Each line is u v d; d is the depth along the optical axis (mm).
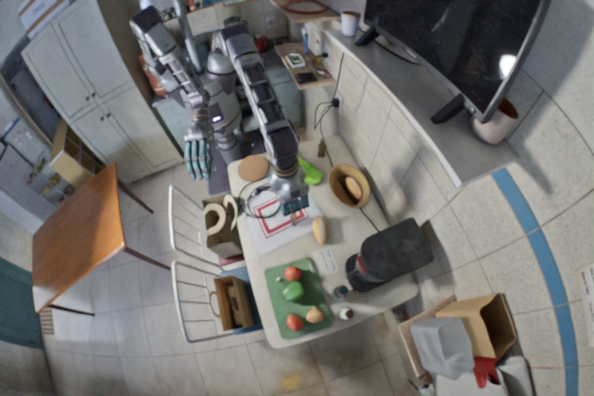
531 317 325
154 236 1812
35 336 896
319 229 1003
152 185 2095
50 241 991
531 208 331
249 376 1272
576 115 179
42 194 1540
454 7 247
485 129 331
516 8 145
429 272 809
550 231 284
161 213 1931
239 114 1428
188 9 1252
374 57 493
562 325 221
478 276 533
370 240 700
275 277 936
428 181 695
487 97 277
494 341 432
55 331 1130
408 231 711
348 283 928
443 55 330
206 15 1363
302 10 844
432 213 717
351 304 882
